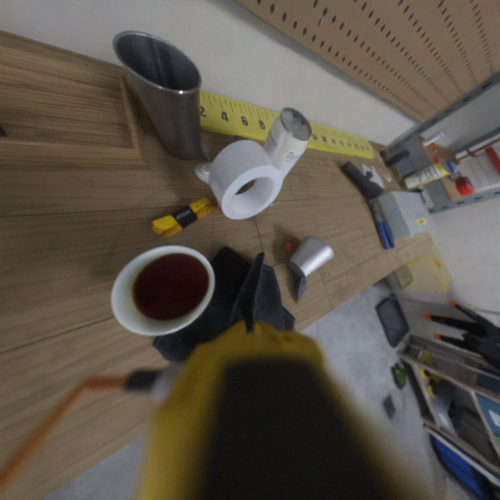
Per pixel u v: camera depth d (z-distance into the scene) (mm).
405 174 1143
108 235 158
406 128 560
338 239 322
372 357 1415
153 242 173
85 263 144
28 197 140
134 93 214
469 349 1190
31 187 143
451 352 1431
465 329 1188
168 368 53
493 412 1042
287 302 226
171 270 137
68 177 157
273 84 296
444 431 1325
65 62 157
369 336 1475
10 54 142
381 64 295
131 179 182
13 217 133
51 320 126
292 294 234
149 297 125
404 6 223
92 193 162
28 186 142
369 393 1286
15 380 111
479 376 1211
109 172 174
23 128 148
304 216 296
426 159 573
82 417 119
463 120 611
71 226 147
